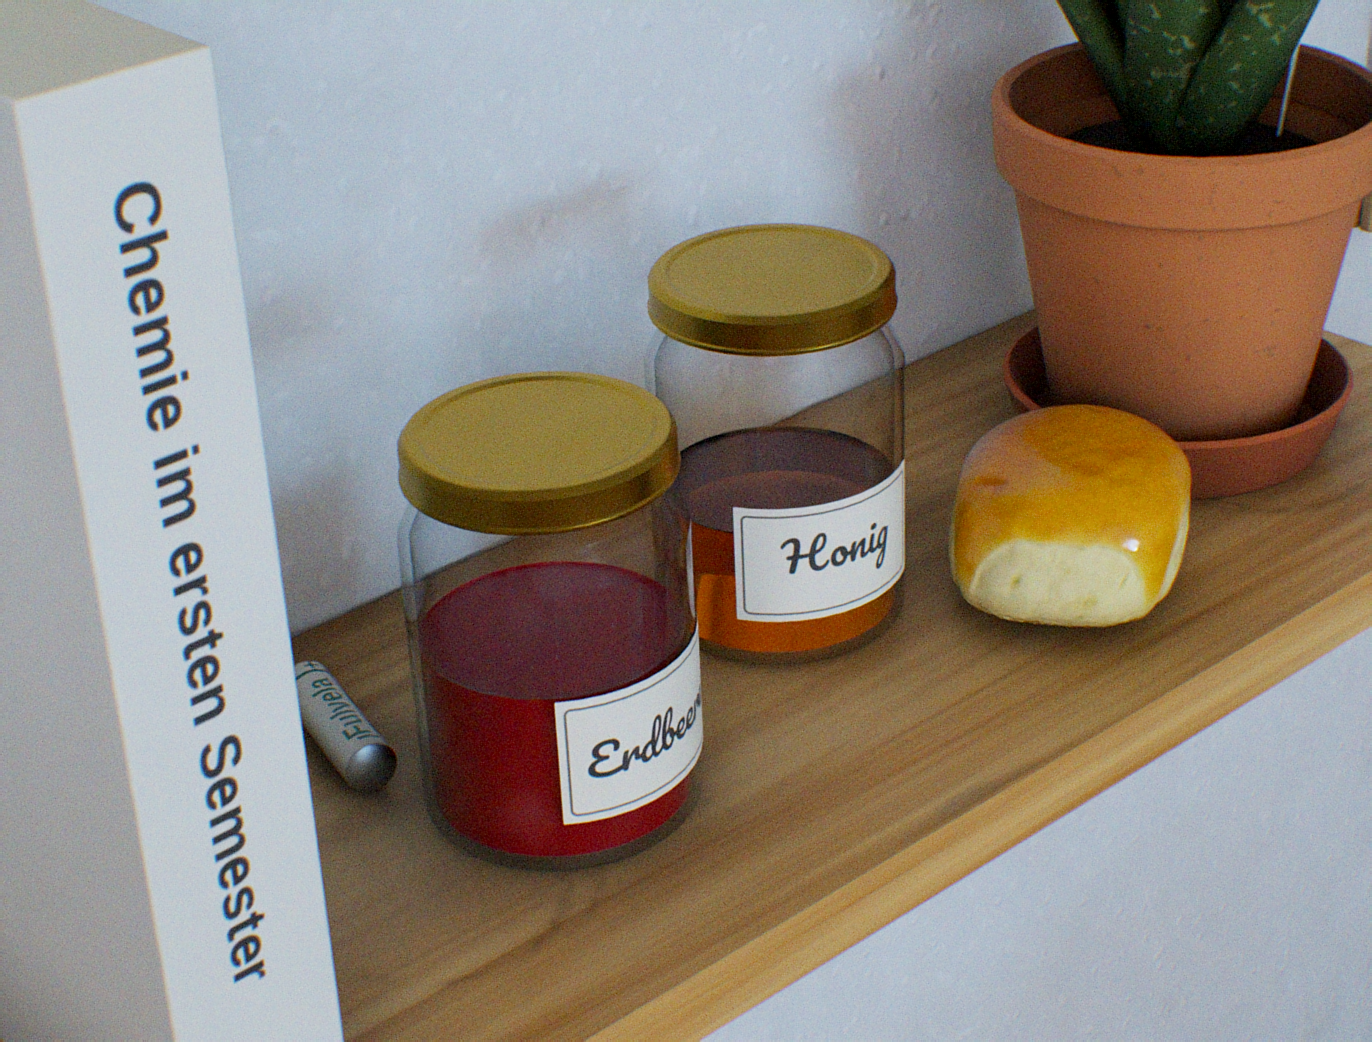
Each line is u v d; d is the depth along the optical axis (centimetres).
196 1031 50.4
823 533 69.0
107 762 47.8
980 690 69.6
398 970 60.0
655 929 61.0
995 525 70.3
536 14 72.4
